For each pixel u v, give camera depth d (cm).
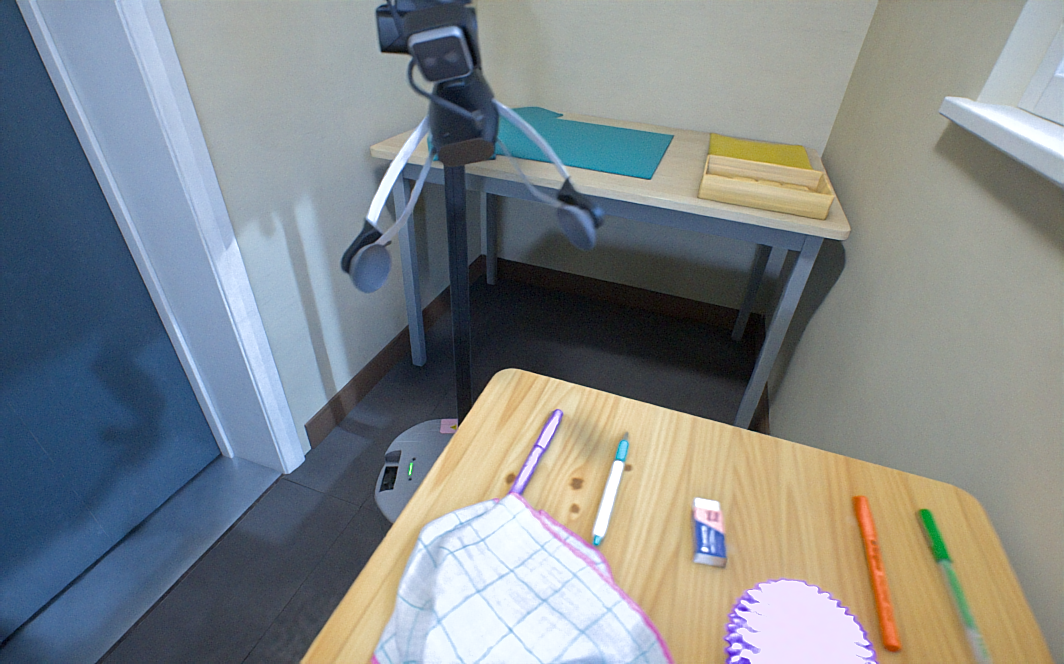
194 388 125.6
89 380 103.2
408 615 35.7
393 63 139.8
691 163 139.9
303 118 114.1
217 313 108.1
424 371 175.4
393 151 131.0
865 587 41.4
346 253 38.7
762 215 110.4
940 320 68.9
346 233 137.7
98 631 102.3
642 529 44.5
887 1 132.9
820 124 162.3
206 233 97.0
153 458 120.7
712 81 165.6
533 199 130.1
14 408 92.3
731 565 42.2
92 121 89.8
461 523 42.3
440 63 40.9
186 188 92.0
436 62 40.8
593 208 37.6
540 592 37.3
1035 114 67.6
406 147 44.9
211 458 137.0
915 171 89.0
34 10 79.8
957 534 46.2
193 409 128.0
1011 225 58.5
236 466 137.1
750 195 112.5
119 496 115.0
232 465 137.3
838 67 153.0
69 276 95.6
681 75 167.5
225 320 108.5
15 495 95.7
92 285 99.6
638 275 211.5
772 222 109.8
